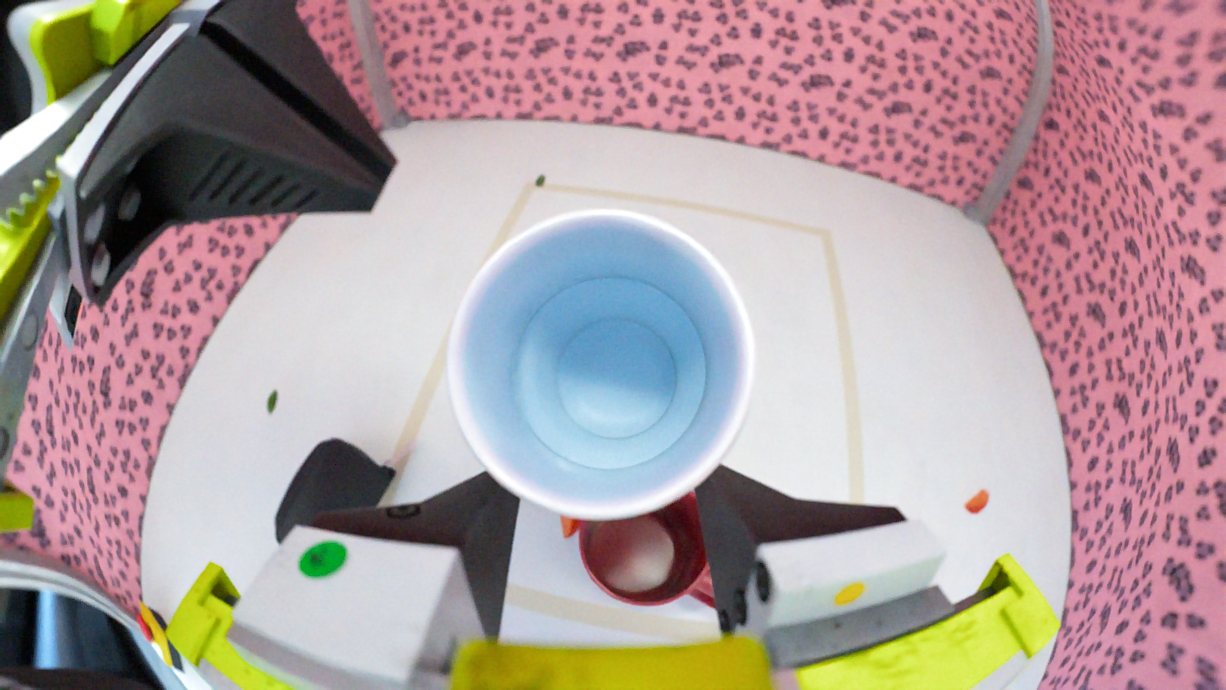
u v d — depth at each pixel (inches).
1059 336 14.98
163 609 7.64
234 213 2.01
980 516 12.13
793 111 22.70
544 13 20.22
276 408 14.48
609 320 6.98
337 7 17.32
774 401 15.18
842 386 15.54
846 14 16.18
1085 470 10.84
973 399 15.13
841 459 13.85
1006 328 17.63
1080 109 7.81
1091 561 7.32
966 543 11.61
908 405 15.03
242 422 13.98
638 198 21.76
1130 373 7.54
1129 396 7.47
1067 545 10.22
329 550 2.37
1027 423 14.29
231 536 11.18
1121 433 7.86
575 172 23.17
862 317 17.56
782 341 16.71
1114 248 8.68
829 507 3.16
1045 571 9.94
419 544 2.71
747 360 3.80
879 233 21.18
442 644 2.09
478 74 24.38
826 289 18.44
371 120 26.08
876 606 2.33
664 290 5.15
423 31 21.50
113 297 8.30
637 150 24.71
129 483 9.40
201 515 11.34
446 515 3.15
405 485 13.14
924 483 13.15
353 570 2.25
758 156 24.97
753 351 3.80
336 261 19.29
